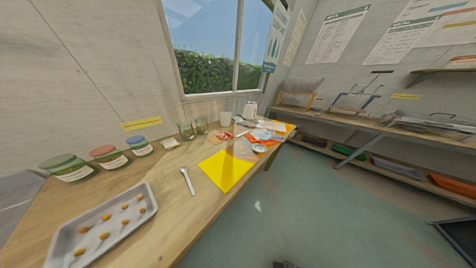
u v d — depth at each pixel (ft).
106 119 1.566
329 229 2.928
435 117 2.992
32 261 0.744
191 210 1.060
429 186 3.503
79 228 0.903
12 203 1.123
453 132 2.952
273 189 3.969
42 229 0.899
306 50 5.292
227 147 2.063
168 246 0.828
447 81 3.346
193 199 1.157
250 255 2.453
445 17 2.997
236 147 2.071
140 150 1.617
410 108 3.998
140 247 0.820
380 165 4.132
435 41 3.215
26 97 1.069
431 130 3.514
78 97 1.294
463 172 3.819
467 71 3.003
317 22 4.657
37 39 0.977
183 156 1.794
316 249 2.570
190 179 1.387
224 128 2.878
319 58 5.082
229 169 1.556
